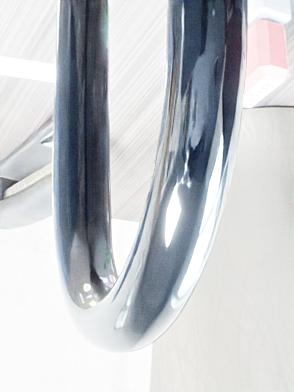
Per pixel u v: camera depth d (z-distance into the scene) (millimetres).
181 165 242
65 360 1530
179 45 244
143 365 1495
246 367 685
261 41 622
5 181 875
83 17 379
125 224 1651
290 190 745
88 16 380
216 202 247
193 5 245
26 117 800
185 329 738
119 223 1664
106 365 1554
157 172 247
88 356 1548
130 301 263
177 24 246
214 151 242
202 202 244
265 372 677
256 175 756
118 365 1562
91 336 292
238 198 752
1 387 1473
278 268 713
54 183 356
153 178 249
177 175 243
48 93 768
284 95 777
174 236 247
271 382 672
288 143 768
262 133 775
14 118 801
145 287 257
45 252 1589
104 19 384
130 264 259
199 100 241
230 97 243
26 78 748
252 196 749
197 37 242
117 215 971
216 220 250
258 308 702
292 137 771
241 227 739
